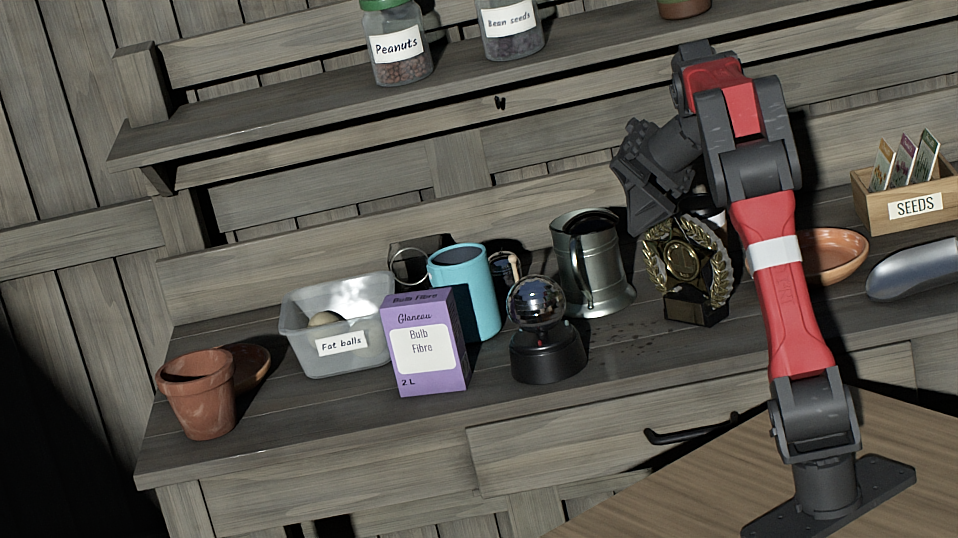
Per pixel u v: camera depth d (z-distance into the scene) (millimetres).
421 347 2504
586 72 2778
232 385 2571
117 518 3280
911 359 2386
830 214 2733
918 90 2879
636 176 2379
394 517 3210
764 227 2037
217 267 2945
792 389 2013
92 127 3007
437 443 2504
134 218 3030
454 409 2471
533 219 2875
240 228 3024
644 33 2646
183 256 2945
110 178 3038
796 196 2826
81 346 3164
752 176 2046
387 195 2982
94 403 3192
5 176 3046
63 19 2940
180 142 2747
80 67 2968
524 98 2801
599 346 2533
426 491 2534
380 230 2900
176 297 2971
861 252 2523
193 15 2922
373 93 2721
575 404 2446
